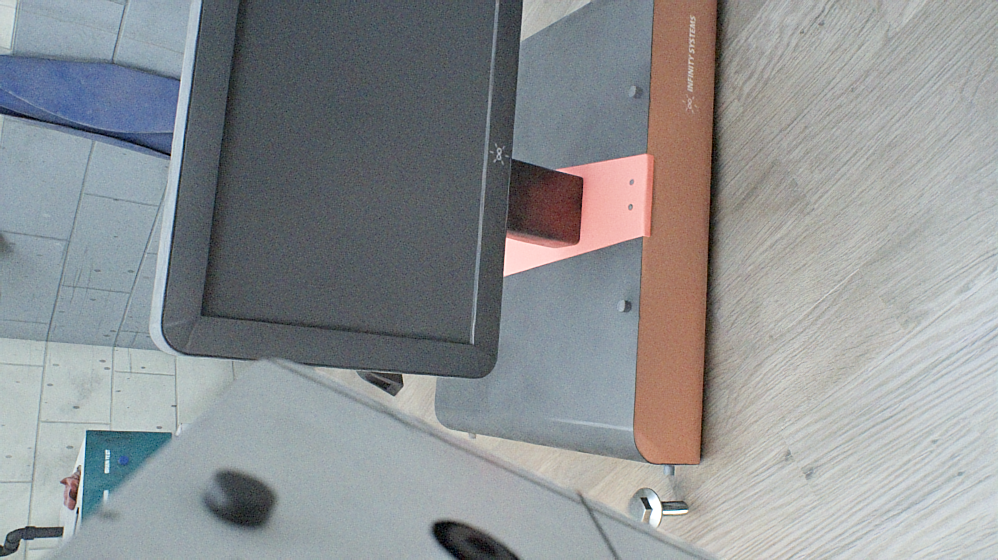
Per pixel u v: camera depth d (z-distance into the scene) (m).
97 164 2.032
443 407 0.665
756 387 0.493
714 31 0.541
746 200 0.520
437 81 0.413
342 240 0.377
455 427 0.662
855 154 0.456
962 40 0.412
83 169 2.033
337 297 0.374
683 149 0.512
